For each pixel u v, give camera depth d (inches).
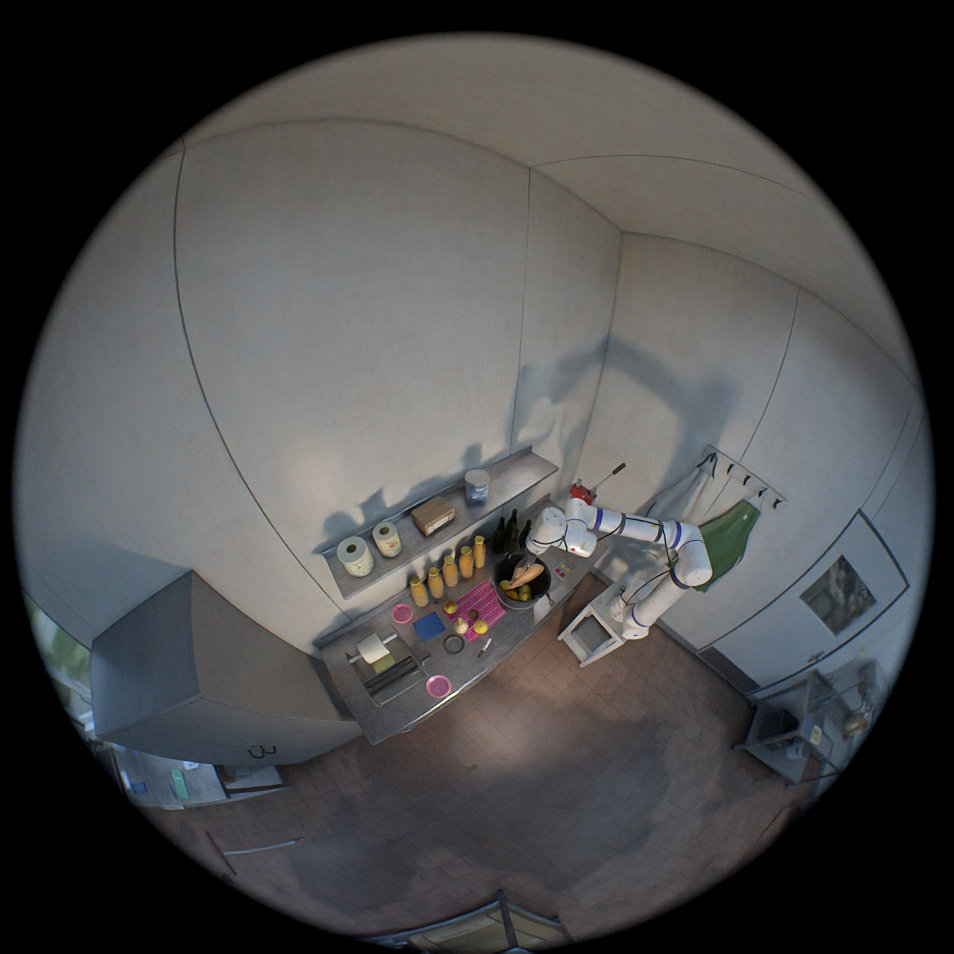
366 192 12.89
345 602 45.34
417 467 40.44
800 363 19.40
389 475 37.54
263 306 15.03
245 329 15.07
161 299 6.56
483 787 43.01
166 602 15.58
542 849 23.11
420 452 39.20
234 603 27.24
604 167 12.98
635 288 43.41
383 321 24.38
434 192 16.35
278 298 15.58
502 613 54.90
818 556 24.34
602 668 70.77
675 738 44.44
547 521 35.09
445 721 59.82
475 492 44.56
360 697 38.86
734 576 49.59
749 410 35.20
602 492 82.27
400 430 34.63
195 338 11.66
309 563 35.00
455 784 43.69
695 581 30.41
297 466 26.88
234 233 8.10
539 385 49.31
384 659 43.20
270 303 15.34
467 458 47.21
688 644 68.84
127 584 11.65
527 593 51.49
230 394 17.28
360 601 48.35
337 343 22.57
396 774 44.64
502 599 51.36
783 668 31.37
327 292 18.47
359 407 28.72
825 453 20.00
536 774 45.52
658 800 27.62
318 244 14.48
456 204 18.74
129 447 9.88
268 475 24.61
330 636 46.24
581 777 42.54
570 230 29.56
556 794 39.19
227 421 18.30
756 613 43.29
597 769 43.67
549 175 19.07
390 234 17.94
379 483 37.04
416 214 17.60
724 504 48.44
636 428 63.16
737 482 43.63
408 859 19.76
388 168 11.63
